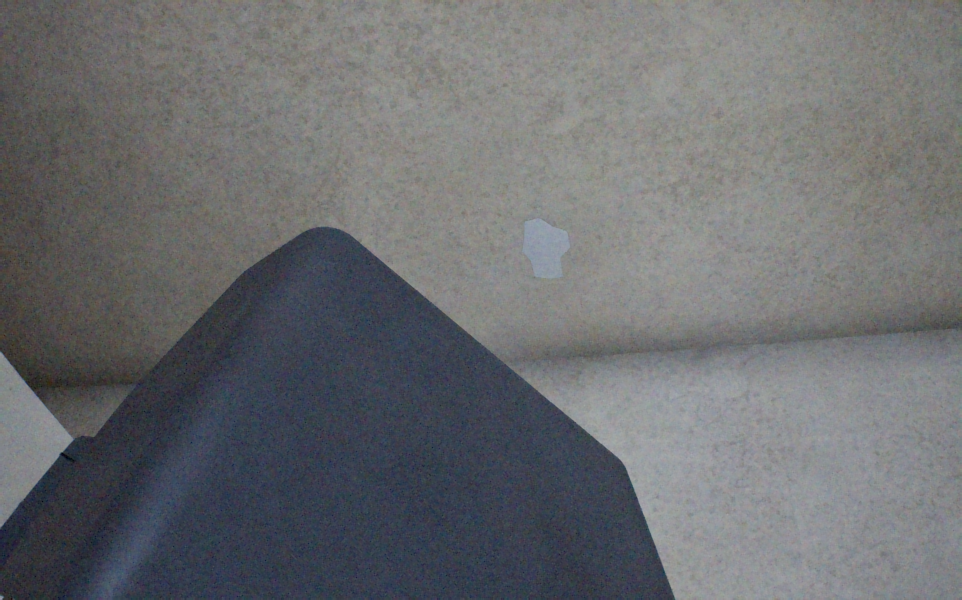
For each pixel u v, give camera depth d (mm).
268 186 517
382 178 505
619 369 600
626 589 81
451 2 413
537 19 416
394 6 417
